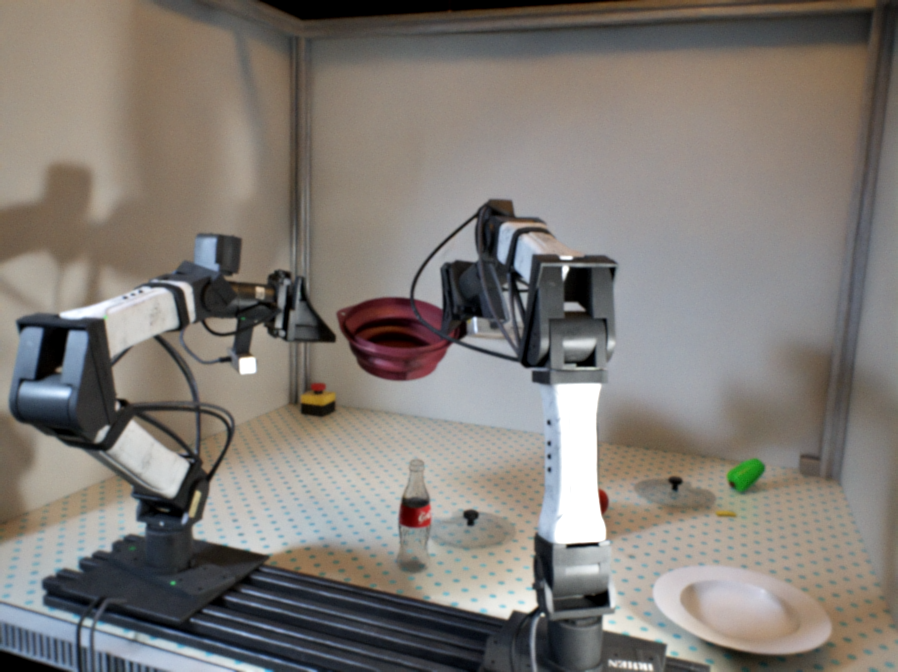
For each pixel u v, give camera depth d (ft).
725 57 5.438
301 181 6.647
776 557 4.180
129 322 2.973
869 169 5.112
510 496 4.933
